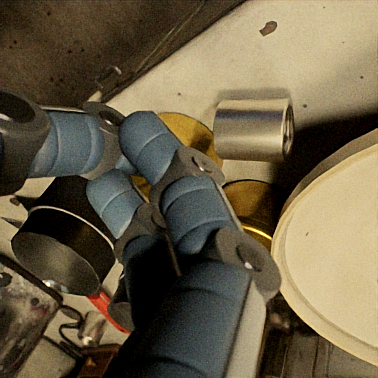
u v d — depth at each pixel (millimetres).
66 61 1390
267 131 225
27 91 1573
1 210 503
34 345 601
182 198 93
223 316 60
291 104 240
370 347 278
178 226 90
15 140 85
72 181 300
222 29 230
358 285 282
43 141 93
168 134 109
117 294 309
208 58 246
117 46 1270
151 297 94
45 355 881
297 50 222
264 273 79
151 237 108
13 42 1414
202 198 92
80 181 300
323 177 171
